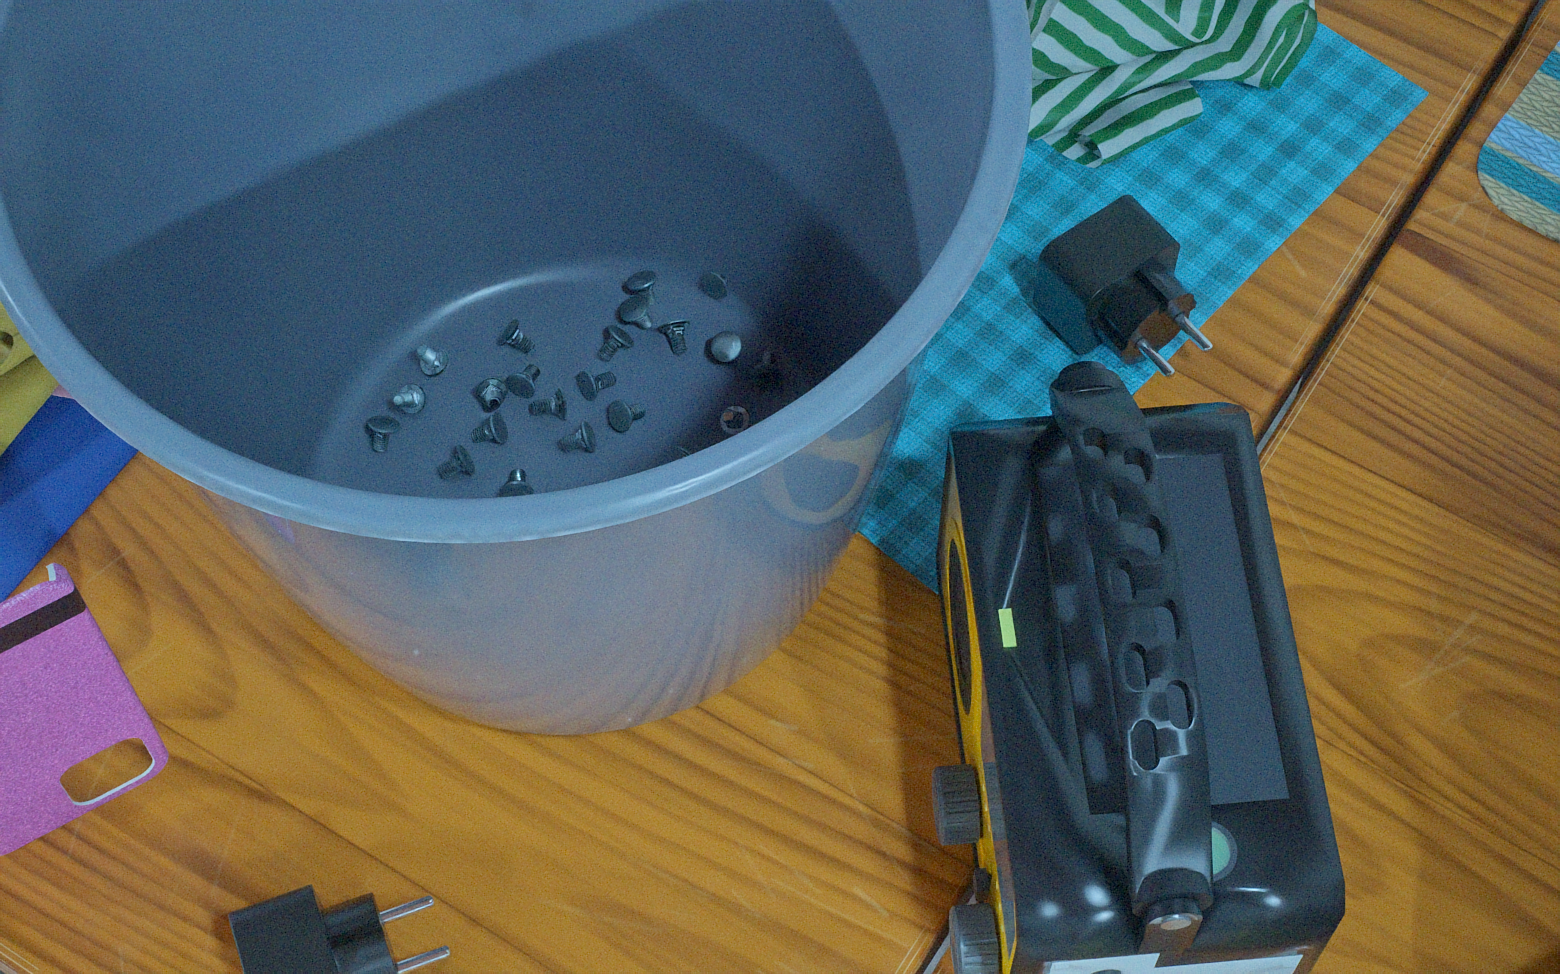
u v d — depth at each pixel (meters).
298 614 0.944
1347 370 0.992
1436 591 0.944
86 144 0.787
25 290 0.688
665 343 0.991
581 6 0.906
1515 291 1.009
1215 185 1.033
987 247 0.692
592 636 0.772
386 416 0.966
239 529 0.757
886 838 0.898
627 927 0.883
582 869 0.894
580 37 0.918
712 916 0.885
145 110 0.823
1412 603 0.942
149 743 0.889
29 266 0.696
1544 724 0.918
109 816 0.905
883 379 0.673
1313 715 0.920
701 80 0.921
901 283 0.874
